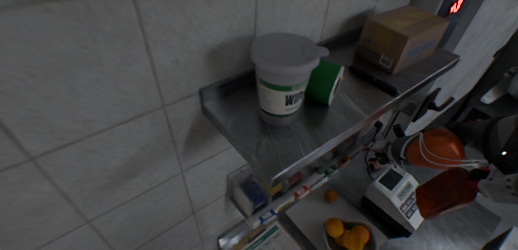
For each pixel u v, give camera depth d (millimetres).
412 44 564
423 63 639
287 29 550
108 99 402
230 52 493
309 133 463
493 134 700
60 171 423
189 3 392
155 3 363
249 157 431
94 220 530
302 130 468
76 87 364
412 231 972
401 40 553
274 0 485
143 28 373
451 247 999
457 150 780
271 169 406
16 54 304
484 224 1067
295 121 483
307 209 1092
